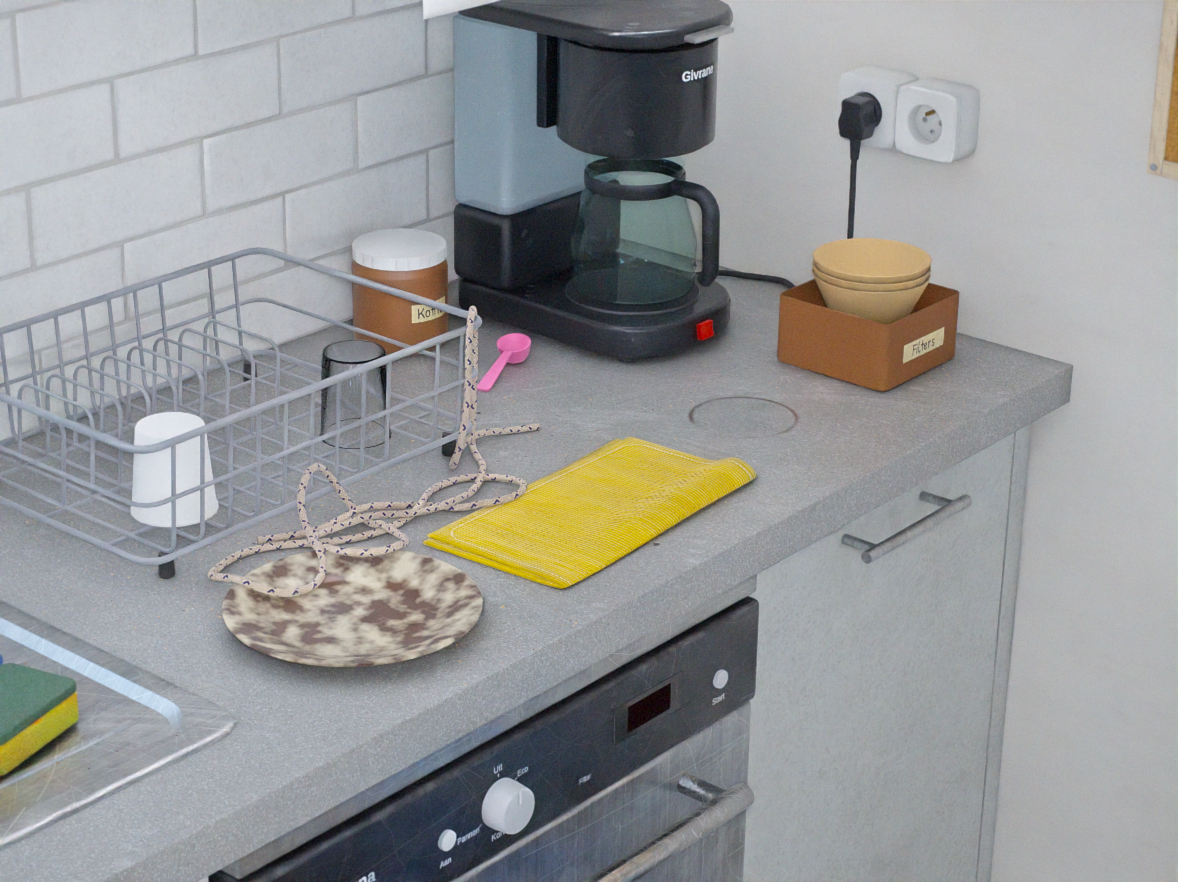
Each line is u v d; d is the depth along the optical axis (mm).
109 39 2221
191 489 1988
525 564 2028
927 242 2546
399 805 1839
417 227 2601
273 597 1963
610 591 2000
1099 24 2346
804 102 2596
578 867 2049
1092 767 2605
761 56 2614
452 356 2469
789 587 2246
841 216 2608
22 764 1751
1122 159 2372
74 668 1879
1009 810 2694
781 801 2337
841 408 2359
